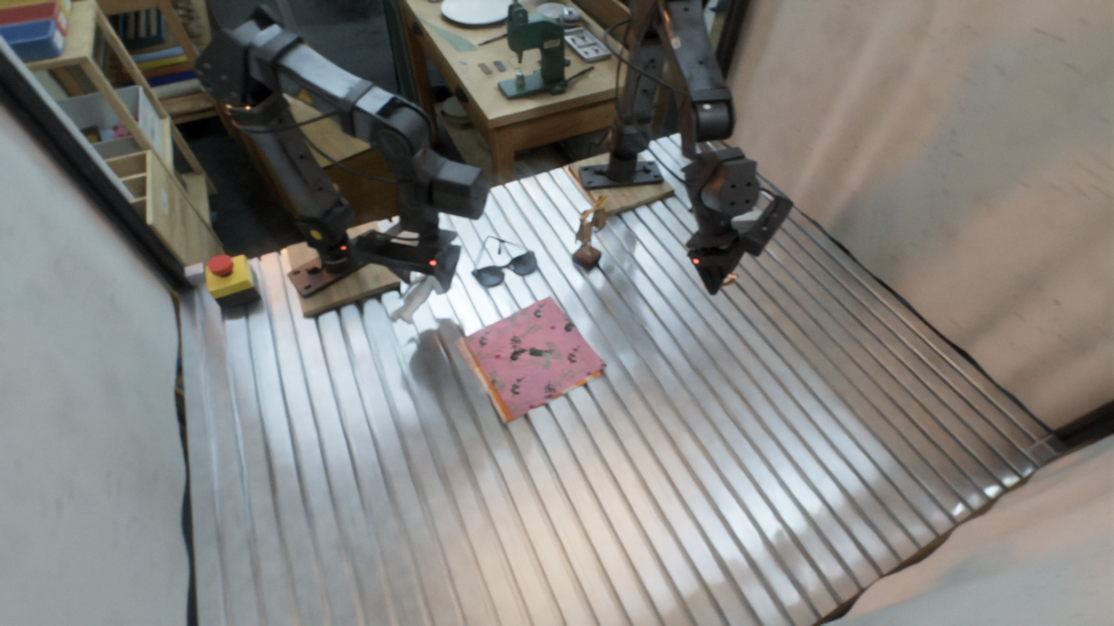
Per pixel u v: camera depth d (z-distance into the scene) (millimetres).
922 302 949
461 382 863
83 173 750
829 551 703
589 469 765
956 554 551
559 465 768
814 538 713
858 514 734
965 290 868
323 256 926
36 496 478
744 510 746
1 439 469
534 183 1167
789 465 776
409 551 702
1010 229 777
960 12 741
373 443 783
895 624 459
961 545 641
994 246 805
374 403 823
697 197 740
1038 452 791
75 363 604
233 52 619
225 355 871
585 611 653
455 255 799
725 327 931
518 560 687
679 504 737
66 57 1541
